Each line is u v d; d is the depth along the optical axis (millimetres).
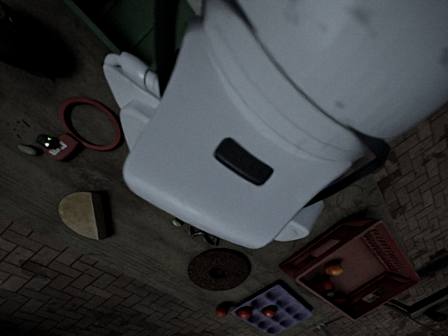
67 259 1119
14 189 304
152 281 455
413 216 1476
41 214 331
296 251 493
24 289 1170
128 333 1565
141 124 92
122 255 403
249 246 69
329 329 2182
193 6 159
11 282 1129
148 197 52
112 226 366
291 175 55
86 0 219
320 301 634
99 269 1198
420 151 1186
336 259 526
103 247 385
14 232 985
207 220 55
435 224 1574
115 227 368
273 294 558
